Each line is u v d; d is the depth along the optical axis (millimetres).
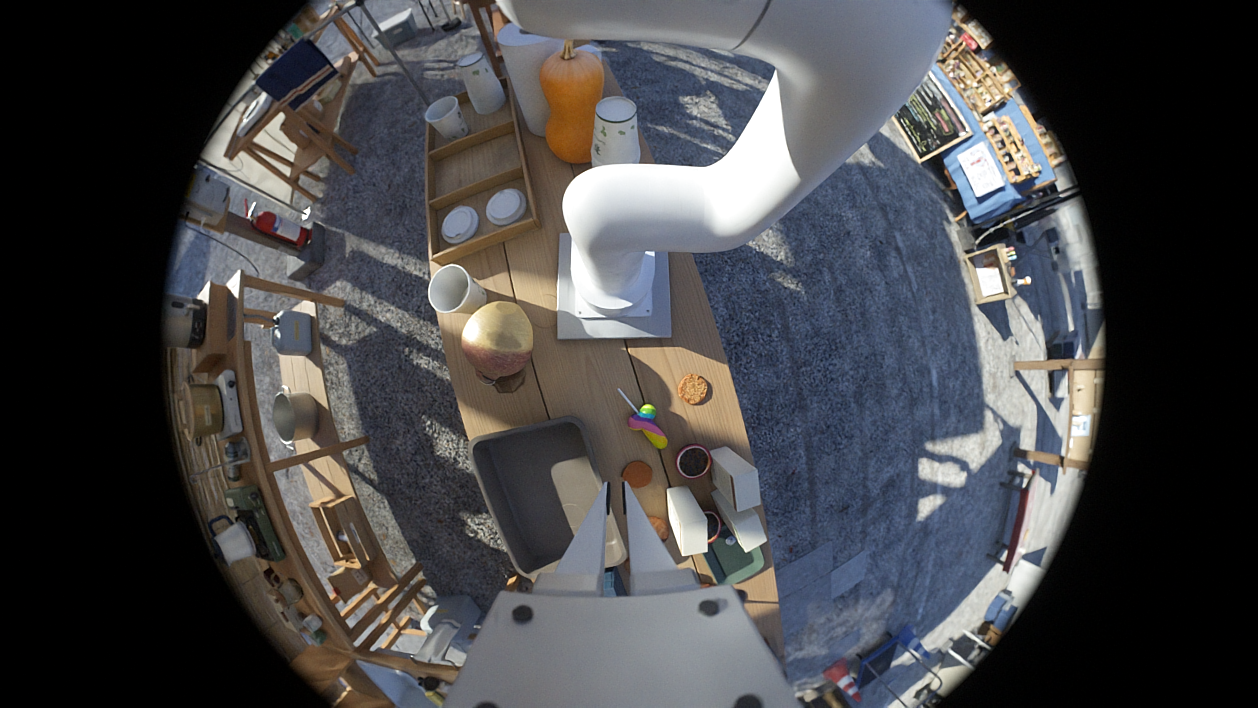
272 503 497
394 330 1278
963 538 1430
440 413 1274
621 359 488
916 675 1282
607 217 204
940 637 1347
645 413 456
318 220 1277
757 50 62
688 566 469
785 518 1339
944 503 1423
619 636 51
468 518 1256
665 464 481
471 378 470
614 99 312
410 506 1216
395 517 1205
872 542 1365
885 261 1495
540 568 414
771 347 1397
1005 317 1623
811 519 1353
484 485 407
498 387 472
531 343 420
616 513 469
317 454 836
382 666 478
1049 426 1691
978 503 1463
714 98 1503
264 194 843
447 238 469
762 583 473
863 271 1470
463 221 467
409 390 1267
